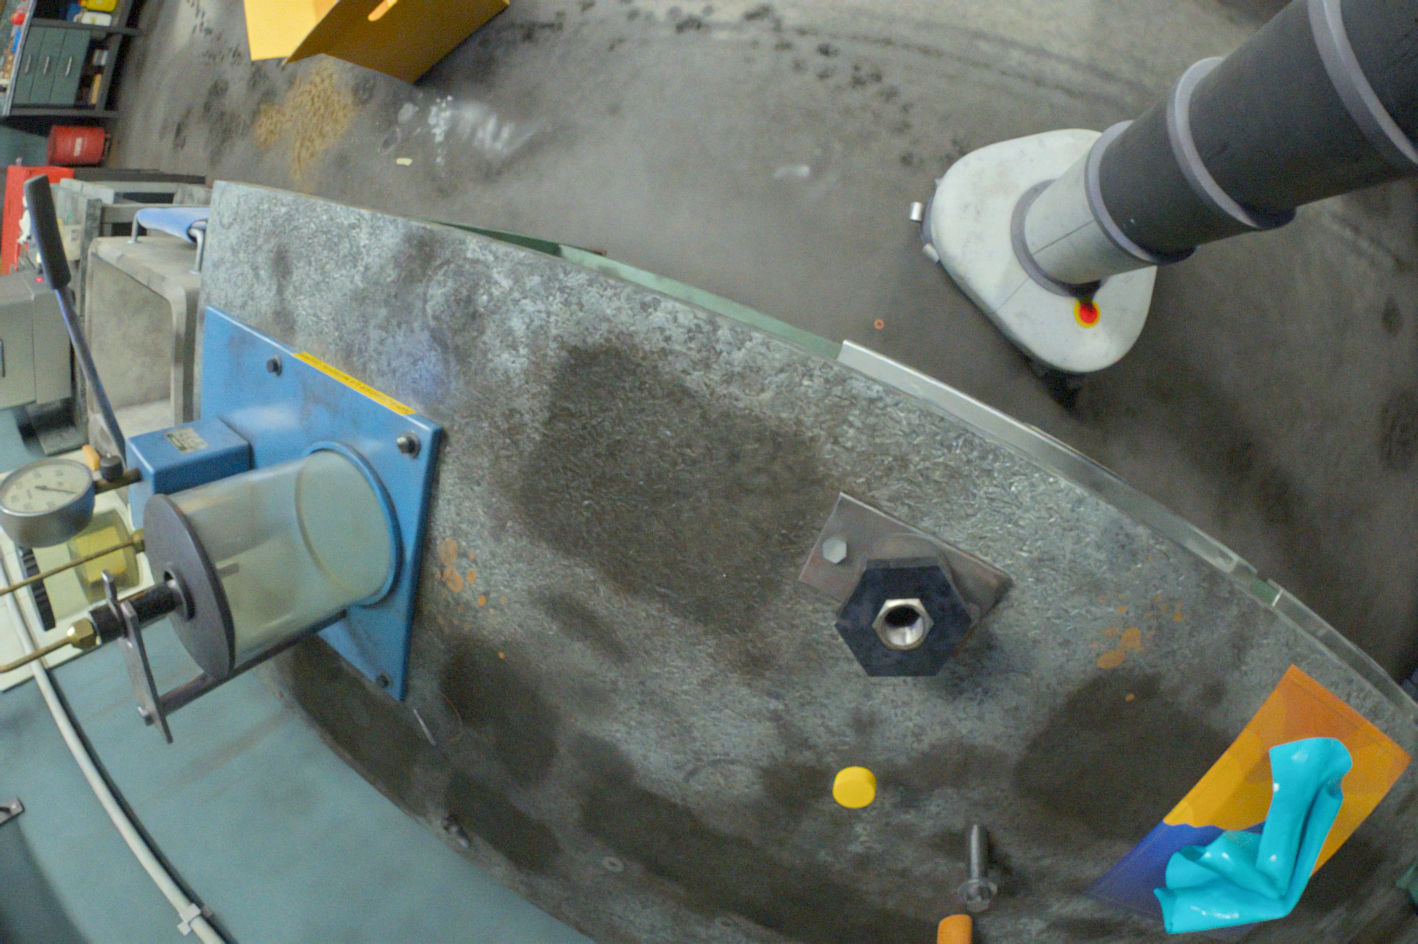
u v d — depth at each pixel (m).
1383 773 0.149
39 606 0.335
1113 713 0.269
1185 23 0.549
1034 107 0.794
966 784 0.323
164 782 0.518
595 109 1.168
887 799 0.351
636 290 0.332
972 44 0.801
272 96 1.592
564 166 1.241
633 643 0.402
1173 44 0.587
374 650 0.524
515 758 0.496
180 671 0.673
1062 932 0.311
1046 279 0.699
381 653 0.520
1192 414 0.814
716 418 0.334
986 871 0.286
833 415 0.305
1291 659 0.201
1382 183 0.089
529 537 0.415
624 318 0.340
